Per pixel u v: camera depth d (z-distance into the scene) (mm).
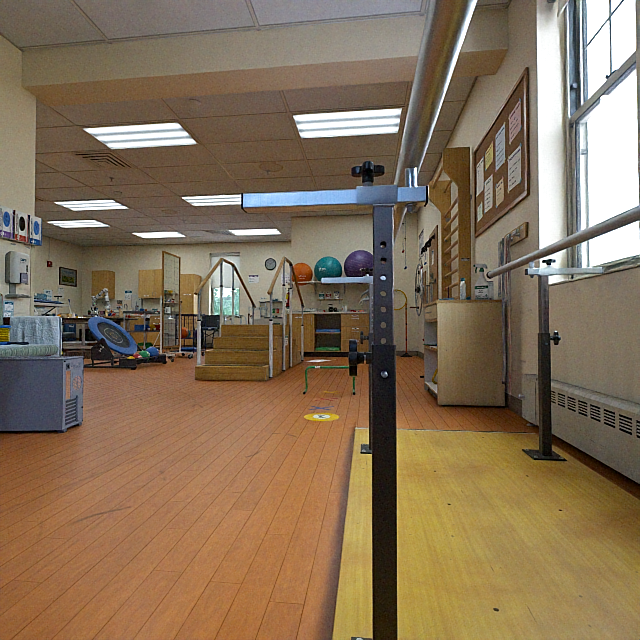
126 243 10939
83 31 3077
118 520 1213
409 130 527
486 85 3367
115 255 11229
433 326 3616
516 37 2693
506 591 829
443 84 420
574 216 2272
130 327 10491
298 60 3024
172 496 1384
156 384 4056
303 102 4057
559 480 1426
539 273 1703
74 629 777
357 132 4677
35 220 3337
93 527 1171
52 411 2200
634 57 1760
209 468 1656
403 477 1455
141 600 859
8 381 2195
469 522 1121
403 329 7979
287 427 2327
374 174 649
